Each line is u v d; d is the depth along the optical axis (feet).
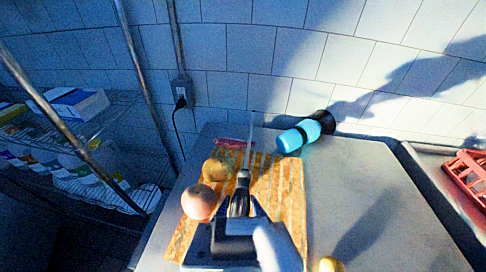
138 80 1.977
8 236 2.139
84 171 2.010
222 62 1.723
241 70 1.762
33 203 3.683
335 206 1.273
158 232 1.064
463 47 1.224
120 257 3.050
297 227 1.132
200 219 1.064
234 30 1.486
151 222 1.381
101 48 1.714
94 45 1.693
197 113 2.242
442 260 0.919
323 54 1.524
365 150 1.812
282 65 1.666
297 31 1.420
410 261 0.931
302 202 1.289
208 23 1.463
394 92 1.649
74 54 1.790
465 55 1.262
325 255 0.991
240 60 1.687
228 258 0.338
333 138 1.958
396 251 0.986
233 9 1.360
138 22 1.496
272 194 1.343
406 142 1.977
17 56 1.870
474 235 1.079
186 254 0.351
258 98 1.975
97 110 1.562
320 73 1.660
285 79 1.767
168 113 2.303
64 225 3.380
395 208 1.244
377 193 1.364
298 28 1.401
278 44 1.527
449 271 0.865
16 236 2.262
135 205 1.937
